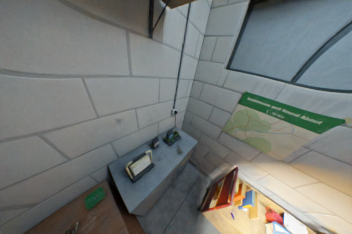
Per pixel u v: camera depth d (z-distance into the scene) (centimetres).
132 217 72.0
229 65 80.7
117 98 45.5
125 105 51.2
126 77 44.0
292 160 60.2
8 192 28.6
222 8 57.5
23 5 17.9
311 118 47.0
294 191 64.6
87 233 38.4
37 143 27.6
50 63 22.6
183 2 33.4
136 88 51.5
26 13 18.3
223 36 65.1
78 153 41.1
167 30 47.0
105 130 48.2
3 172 25.8
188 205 107.4
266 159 73.9
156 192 64.8
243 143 84.9
